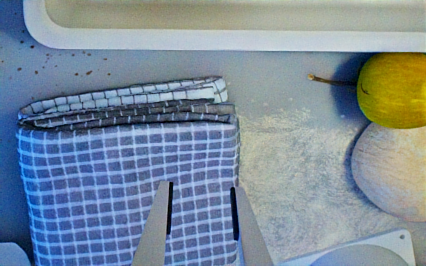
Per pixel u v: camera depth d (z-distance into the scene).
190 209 0.476
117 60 0.500
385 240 0.562
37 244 0.480
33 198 0.462
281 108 0.522
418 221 0.524
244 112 0.521
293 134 0.530
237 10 0.468
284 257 0.568
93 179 0.459
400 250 0.566
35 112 0.495
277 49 0.427
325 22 0.446
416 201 0.504
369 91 0.471
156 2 0.478
